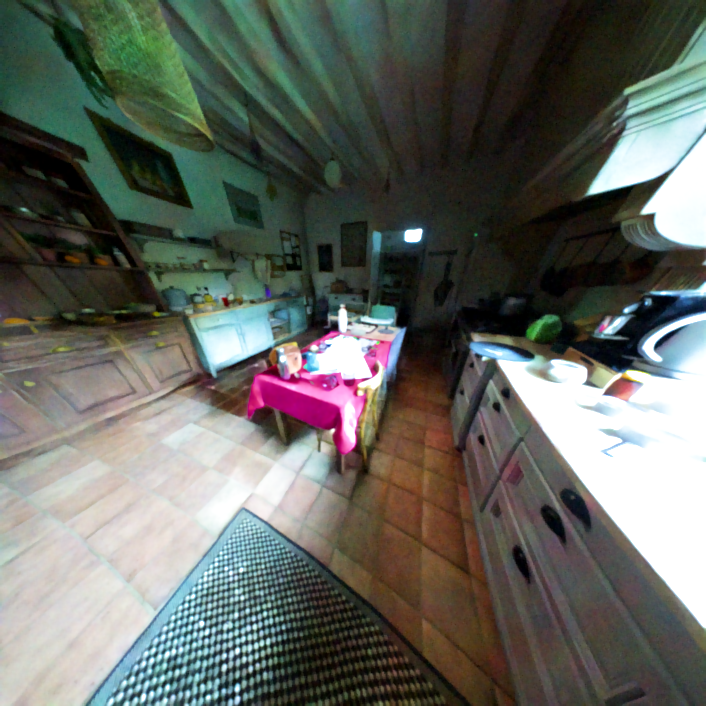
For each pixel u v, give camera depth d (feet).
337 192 13.249
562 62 6.537
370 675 2.727
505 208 6.259
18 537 4.230
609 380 2.981
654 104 2.697
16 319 5.762
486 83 6.804
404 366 9.666
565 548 2.010
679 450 2.086
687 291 2.980
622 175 2.981
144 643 3.035
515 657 2.778
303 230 14.961
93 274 6.709
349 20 5.015
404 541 3.667
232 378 8.710
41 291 6.143
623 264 4.397
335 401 3.452
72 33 4.743
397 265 18.210
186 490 4.535
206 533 3.858
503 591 2.885
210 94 6.707
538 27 5.782
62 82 6.383
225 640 2.949
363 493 4.328
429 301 13.562
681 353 2.780
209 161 9.061
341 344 5.993
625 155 2.930
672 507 1.755
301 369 4.556
